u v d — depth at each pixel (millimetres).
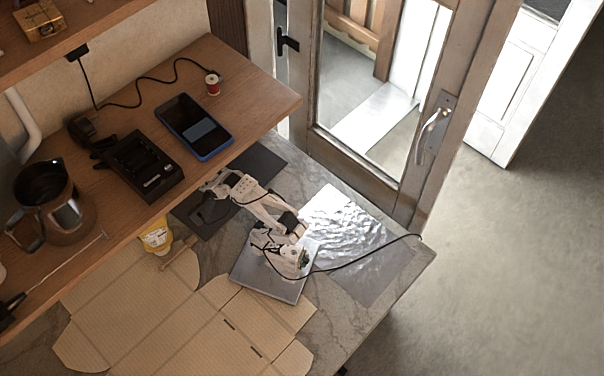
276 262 1161
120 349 1089
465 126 999
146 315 1129
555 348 1837
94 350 1088
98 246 804
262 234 1049
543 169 2266
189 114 939
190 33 1046
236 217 1268
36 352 1089
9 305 730
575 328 1877
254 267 1178
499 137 2167
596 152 2316
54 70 859
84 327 1115
